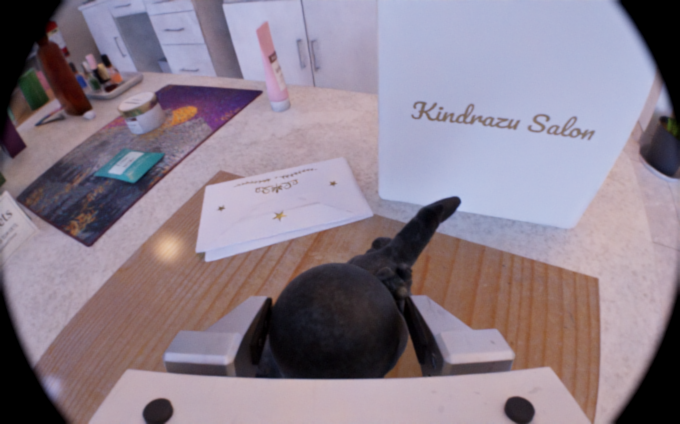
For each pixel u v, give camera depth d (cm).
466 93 22.9
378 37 22.2
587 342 20.9
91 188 41.1
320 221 31.5
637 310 22.0
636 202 30.0
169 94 61.6
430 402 6.0
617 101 19.2
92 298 28.0
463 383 6.4
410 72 23.2
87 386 21.8
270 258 29.6
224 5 176.2
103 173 42.5
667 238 107.0
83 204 38.7
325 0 149.6
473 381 6.4
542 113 21.9
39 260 32.5
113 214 36.5
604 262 25.7
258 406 5.9
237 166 41.2
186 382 6.4
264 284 27.7
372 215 32.2
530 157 24.9
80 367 23.0
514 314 23.4
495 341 7.8
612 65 17.7
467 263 27.1
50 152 51.9
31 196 41.9
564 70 19.2
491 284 25.5
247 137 46.2
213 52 196.6
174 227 33.9
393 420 5.6
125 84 67.0
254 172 39.9
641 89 17.7
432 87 23.5
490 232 29.6
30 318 26.8
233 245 30.8
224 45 203.0
